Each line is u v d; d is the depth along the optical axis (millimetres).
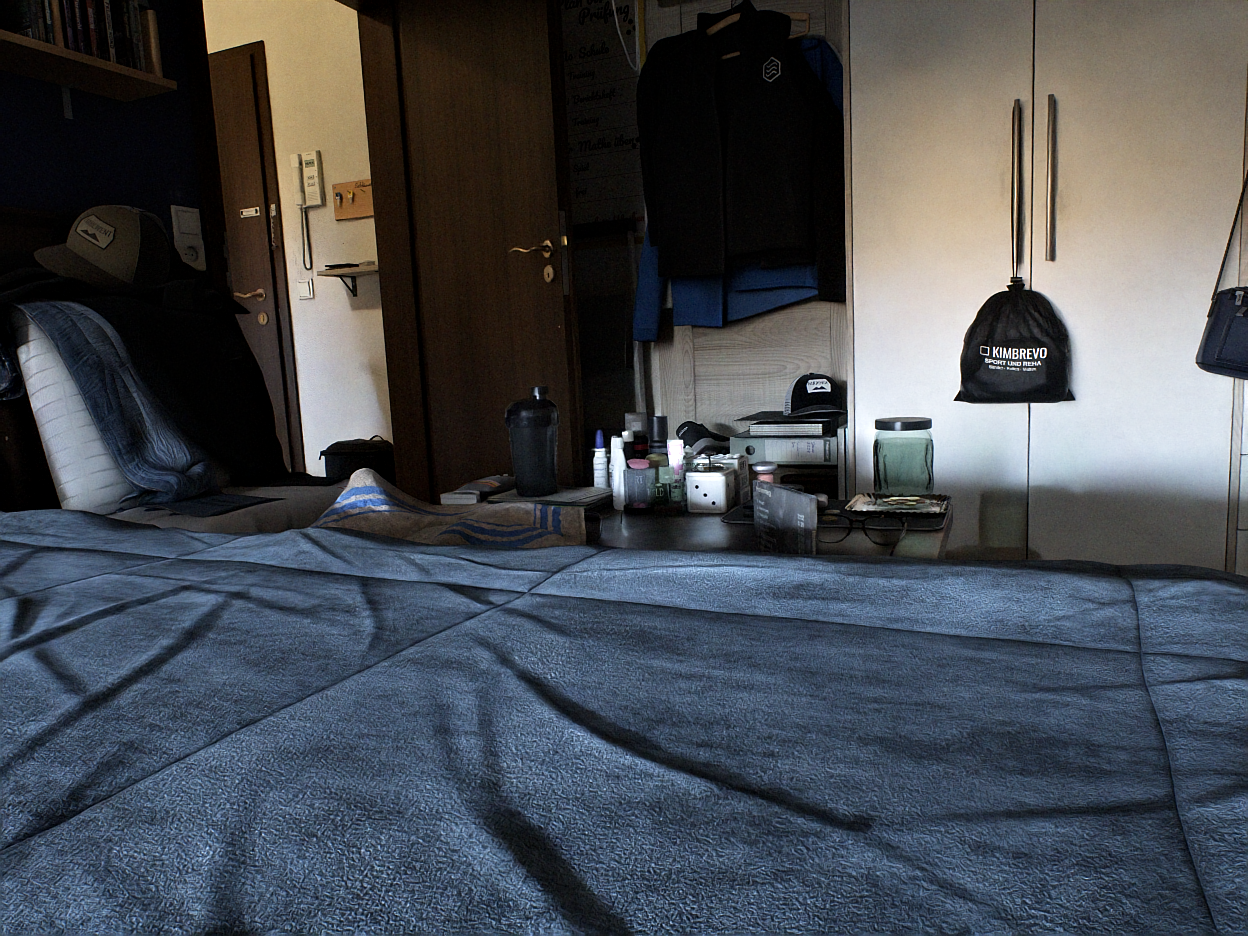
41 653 539
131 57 1908
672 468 1538
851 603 561
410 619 578
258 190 3518
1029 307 1924
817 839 297
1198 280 1853
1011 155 1962
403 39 2950
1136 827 292
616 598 609
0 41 1649
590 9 2876
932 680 432
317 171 3396
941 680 431
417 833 313
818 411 2449
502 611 588
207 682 473
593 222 2917
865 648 482
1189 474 1911
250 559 771
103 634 571
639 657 485
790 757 359
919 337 2098
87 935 265
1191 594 511
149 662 511
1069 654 461
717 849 294
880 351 2139
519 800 335
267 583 688
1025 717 385
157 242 1727
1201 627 477
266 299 3584
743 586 606
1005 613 524
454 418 3010
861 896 266
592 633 530
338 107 3342
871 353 2149
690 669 463
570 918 260
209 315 1818
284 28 3392
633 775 349
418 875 287
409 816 325
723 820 313
